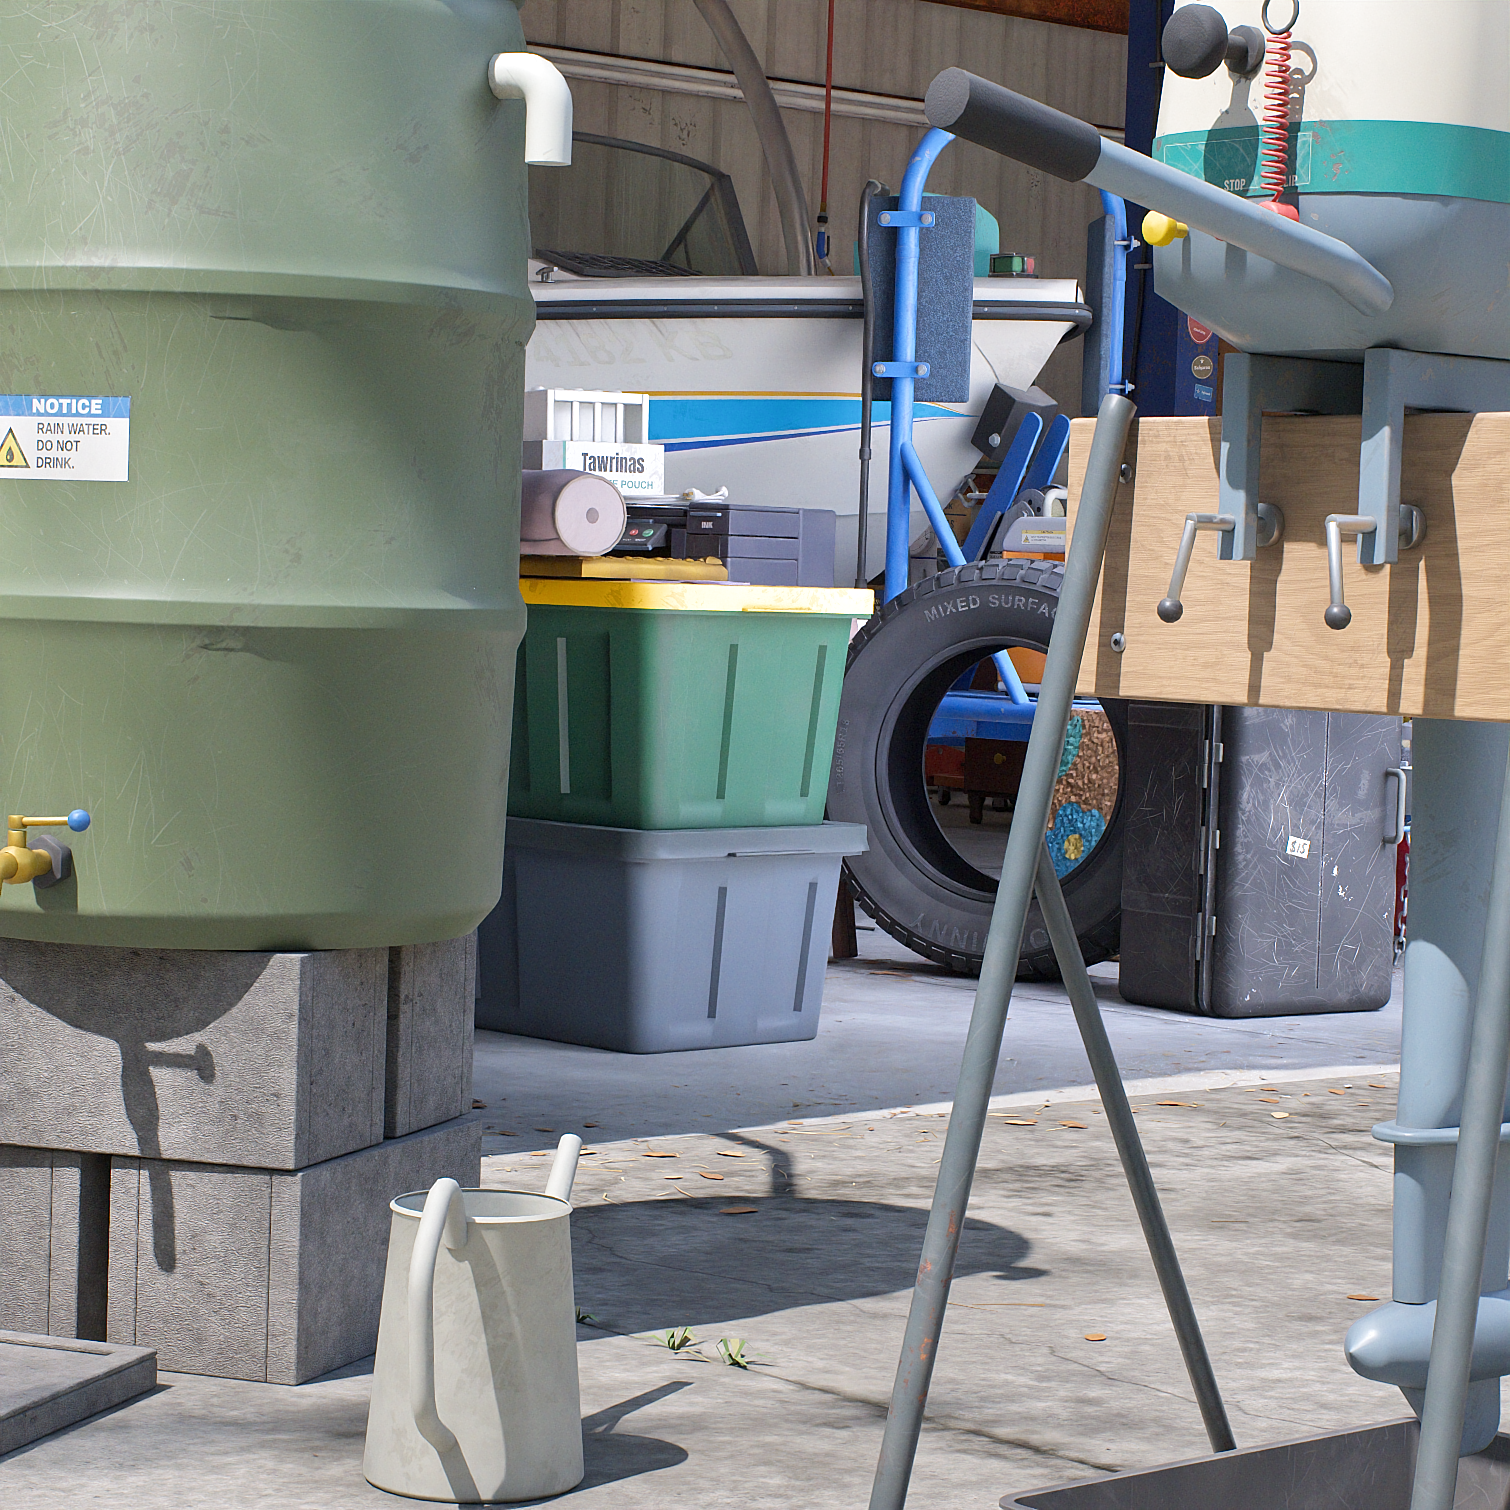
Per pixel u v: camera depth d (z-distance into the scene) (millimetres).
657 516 7760
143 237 3318
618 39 16977
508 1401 2999
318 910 3387
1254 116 2454
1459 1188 2323
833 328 8288
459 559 3464
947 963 7104
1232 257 2473
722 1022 5919
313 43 3335
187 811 3346
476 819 3523
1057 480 11761
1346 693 2544
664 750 5791
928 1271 2653
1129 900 6739
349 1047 3484
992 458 8281
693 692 5831
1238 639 2618
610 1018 5841
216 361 3323
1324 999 6669
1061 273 18851
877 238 8152
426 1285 2900
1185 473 2655
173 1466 3085
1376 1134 2627
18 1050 3469
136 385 3324
